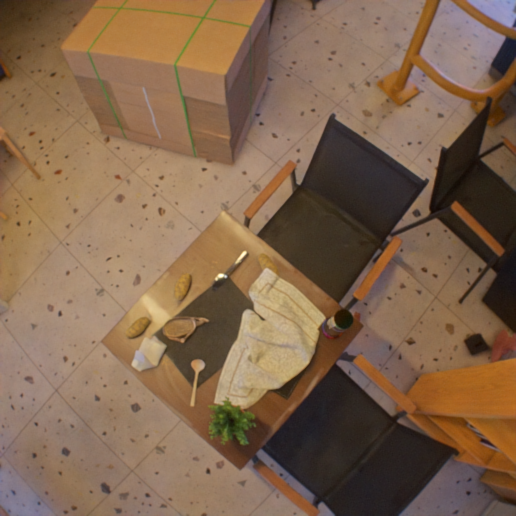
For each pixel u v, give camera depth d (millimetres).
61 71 2774
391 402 2218
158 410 2184
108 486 2057
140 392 2206
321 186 2016
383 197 1829
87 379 2214
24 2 3090
